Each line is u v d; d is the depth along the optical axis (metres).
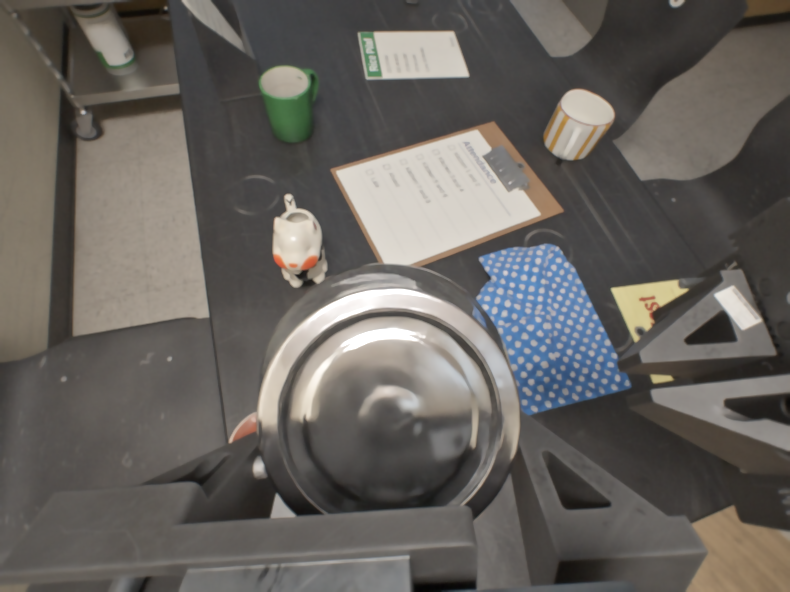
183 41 0.804
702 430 0.133
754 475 0.140
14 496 0.686
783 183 0.974
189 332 0.840
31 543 0.077
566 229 0.672
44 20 1.610
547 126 0.743
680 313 0.151
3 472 0.694
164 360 0.812
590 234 0.672
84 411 0.760
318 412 0.111
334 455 0.111
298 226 0.489
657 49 1.156
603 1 2.112
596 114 0.730
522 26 0.926
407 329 0.113
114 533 0.077
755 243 0.145
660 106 2.019
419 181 0.687
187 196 1.540
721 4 1.009
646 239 0.677
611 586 0.069
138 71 1.550
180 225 1.480
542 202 0.690
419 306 0.112
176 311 1.332
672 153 1.872
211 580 0.071
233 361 0.528
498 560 0.453
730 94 2.112
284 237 0.485
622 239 0.673
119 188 1.530
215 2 0.746
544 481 0.105
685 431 0.140
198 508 0.085
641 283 0.636
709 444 0.139
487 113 0.784
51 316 1.194
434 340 0.114
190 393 0.790
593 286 0.626
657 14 1.143
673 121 1.976
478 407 0.114
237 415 0.499
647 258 0.659
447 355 0.113
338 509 0.111
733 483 0.160
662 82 1.150
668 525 0.093
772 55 2.310
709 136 1.948
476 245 0.642
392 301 0.112
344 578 0.069
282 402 0.110
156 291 1.357
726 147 1.922
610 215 0.694
